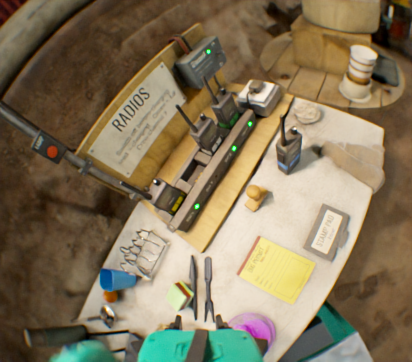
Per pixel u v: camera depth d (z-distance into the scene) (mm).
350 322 667
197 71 432
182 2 818
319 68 581
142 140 463
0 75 386
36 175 619
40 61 437
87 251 904
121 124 391
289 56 675
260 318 321
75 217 840
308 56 562
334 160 389
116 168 430
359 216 331
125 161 445
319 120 460
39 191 645
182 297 353
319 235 339
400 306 555
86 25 518
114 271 392
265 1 1346
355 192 355
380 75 447
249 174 453
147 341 107
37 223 660
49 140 231
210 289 386
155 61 380
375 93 460
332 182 386
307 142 449
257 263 371
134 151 456
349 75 446
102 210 928
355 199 349
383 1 998
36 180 622
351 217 339
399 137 945
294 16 1576
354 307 700
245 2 1207
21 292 587
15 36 336
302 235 367
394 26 1001
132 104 391
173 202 405
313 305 295
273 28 1481
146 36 810
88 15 491
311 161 425
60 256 803
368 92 446
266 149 480
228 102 413
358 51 378
